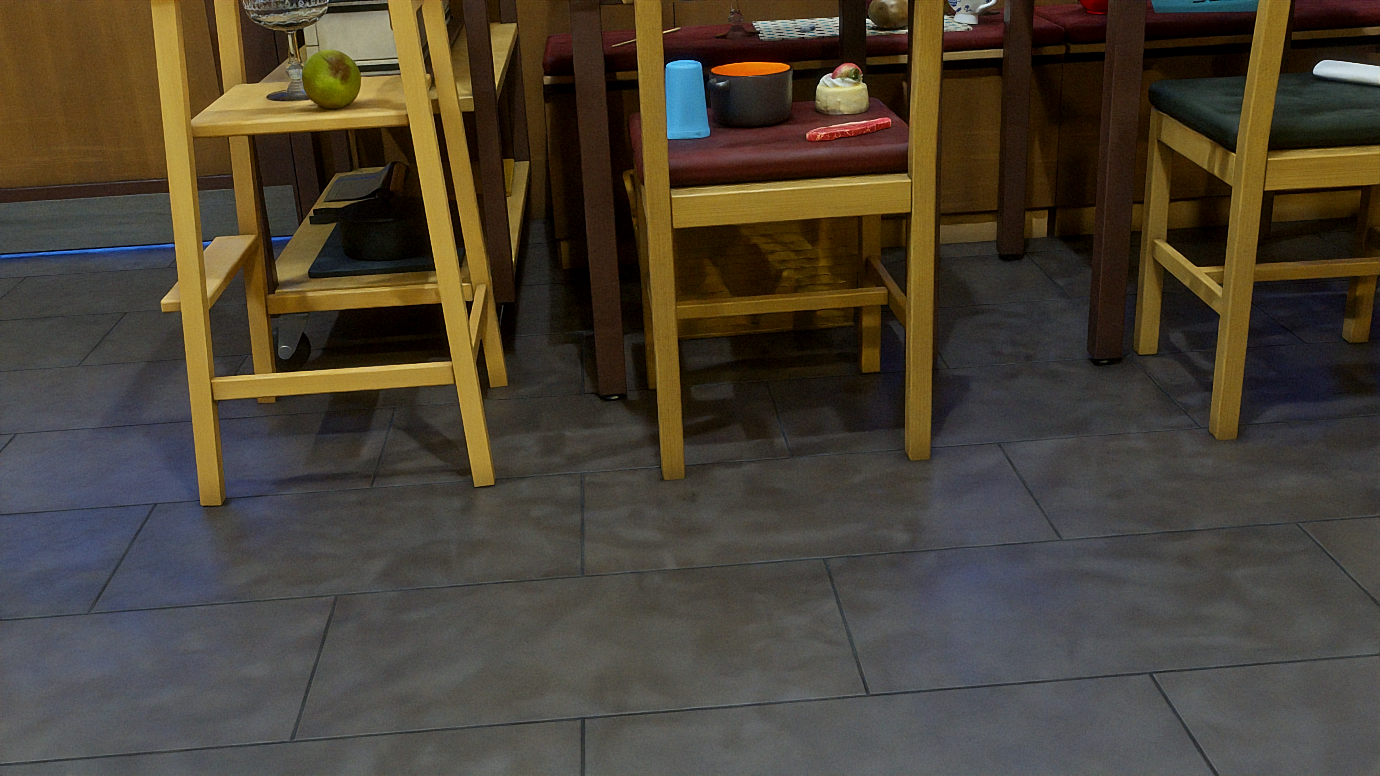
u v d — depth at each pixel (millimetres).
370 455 2139
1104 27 2807
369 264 2459
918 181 1881
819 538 1831
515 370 2438
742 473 2020
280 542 1892
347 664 1610
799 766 1401
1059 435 2088
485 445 1998
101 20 3067
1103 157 2216
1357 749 1384
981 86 2866
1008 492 1926
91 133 3154
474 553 1838
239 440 2215
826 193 1878
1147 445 2042
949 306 2636
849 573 1745
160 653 1650
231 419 2295
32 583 1820
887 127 1991
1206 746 1399
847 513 1892
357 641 1654
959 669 1543
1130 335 2453
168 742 1488
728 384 2333
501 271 2399
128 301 2903
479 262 2278
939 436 2105
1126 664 1536
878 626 1630
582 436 2166
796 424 2170
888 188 1883
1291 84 2142
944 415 2175
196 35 3092
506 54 2679
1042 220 3001
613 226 2177
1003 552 1775
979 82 2862
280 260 2551
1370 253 2308
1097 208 2260
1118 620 1618
